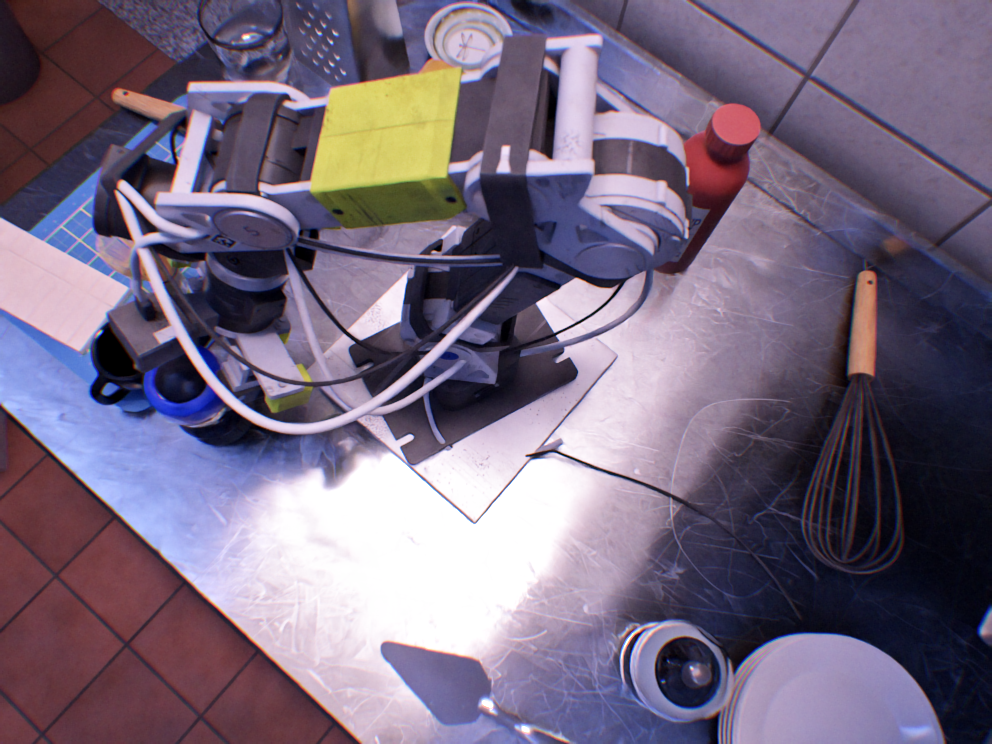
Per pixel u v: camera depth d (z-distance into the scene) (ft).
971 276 2.325
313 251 1.689
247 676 4.660
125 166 1.379
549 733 2.018
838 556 2.216
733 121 1.904
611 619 2.123
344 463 2.226
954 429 2.366
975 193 2.216
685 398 2.351
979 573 2.222
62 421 2.221
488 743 2.002
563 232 1.258
